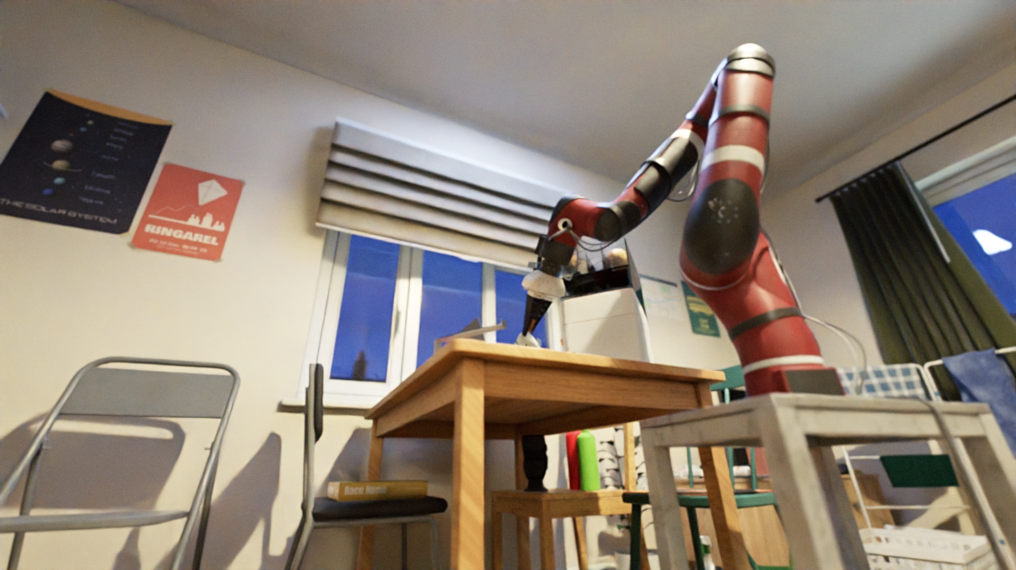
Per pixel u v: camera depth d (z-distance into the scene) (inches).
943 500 87.33
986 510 74.18
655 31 84.48
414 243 79.74
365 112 90.37
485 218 88.26
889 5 80.46
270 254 70.11
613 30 84.14
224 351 61.85
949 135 95.95
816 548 19.16
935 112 98.94
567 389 34.16
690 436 27.48
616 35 85.12
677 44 87.13
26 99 62.77
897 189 98.12
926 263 92.64
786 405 22.06
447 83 94.93
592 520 77.90
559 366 34.10
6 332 52.18
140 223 63.19
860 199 105.57
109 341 56.34
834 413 22.89
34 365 52.18
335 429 64.50
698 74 93.82
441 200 85.80
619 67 91.87
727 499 36.68
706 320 115.80
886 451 97.03
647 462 31.37
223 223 68.50
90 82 67.71
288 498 58.58
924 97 100.03
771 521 73.59
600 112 103.30
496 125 105.72
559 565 71.98
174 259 63.49
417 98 97.43
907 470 77.99
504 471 73.94
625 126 107.62
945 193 99.18
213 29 80.97
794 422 21.72
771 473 21.59
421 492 48.63
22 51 64.99
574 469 63.54
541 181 107.25
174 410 48.34
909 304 94.44
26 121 61.70
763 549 70.33
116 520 33.81
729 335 33.72
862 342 104.71
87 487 50.22
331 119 85.77
